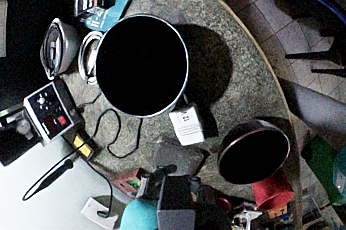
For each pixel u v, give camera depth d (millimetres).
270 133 171
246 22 671
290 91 476
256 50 144
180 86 145
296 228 659
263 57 149
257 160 197
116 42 129
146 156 271
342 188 150
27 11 66
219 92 183
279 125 189
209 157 245
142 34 135
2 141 103
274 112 180
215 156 241
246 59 153
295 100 431
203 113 203
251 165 199
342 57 245
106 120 243
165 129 228
